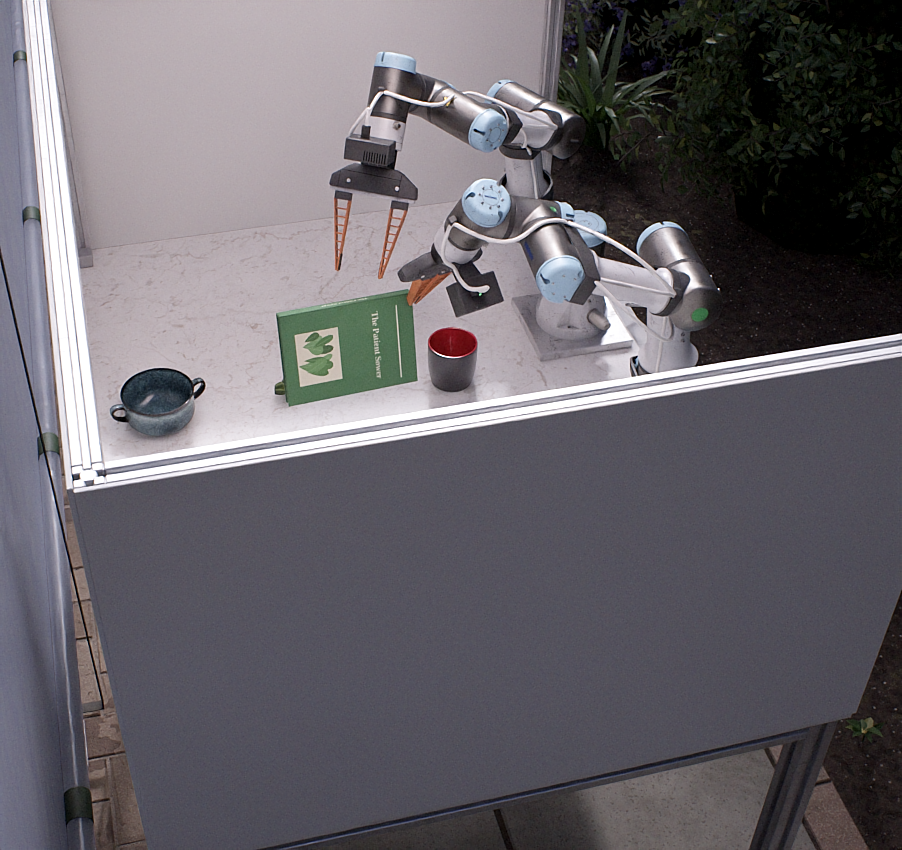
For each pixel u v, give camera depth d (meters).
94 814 2.778
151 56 2.457
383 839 2.751
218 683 1.494
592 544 1.503
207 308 2.548
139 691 1.469
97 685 3.025
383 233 2.740
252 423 2.313
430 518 1.409
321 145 2.666
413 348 2.161
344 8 2.493
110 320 2.516
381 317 2.121
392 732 1.635
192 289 2.591
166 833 1.653
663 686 1.719
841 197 3.989
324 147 2.670
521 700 1.660
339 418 2.326
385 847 2.737
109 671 1.445
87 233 2.623
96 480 1.277
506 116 2.100
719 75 4.021
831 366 1.420
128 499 1.286
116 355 2.441
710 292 1.866
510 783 1.774
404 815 1.771
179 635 1.427
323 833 1.750
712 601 1.629
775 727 1.855
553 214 1.867
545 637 1.590
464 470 1.376
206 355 2.445
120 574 1.348
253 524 1.350
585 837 2.762
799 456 1.497
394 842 2.746
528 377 2.414
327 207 2.761
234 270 2.639
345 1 2.485
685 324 1.890
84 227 2.613
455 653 1.566
